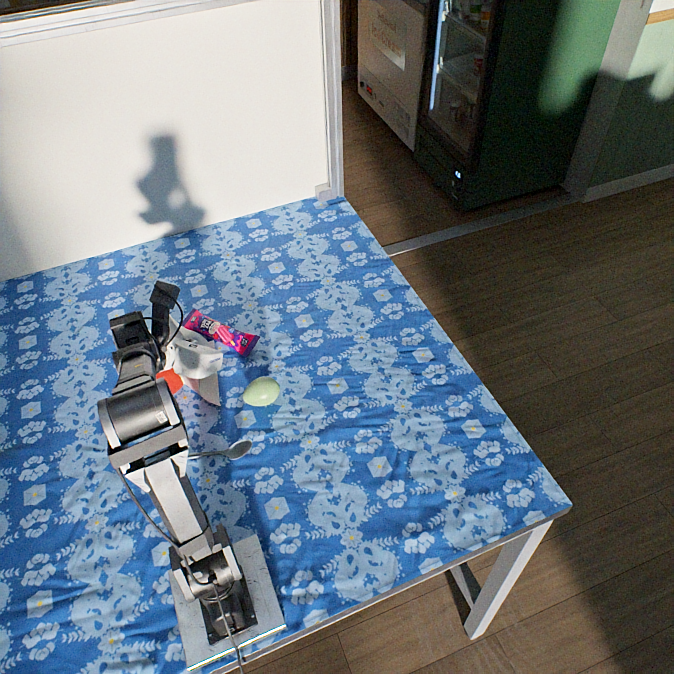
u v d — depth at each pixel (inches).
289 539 38.25
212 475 41.73
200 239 60.76
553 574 69.96
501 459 41.66
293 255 58.34
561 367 91.58
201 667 33.29
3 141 48.45
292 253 58.56
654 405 85.98
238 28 49.55
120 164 53.82
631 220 116.47
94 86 48.26
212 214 61.64
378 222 119.44
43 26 42.91
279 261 57.79
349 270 56.42
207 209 60.96
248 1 46.95
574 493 76.98
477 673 63.14
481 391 45.85
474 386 46.21
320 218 62.43
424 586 69.62
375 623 67.02
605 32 99.55
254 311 53.07
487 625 62.18
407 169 132.72
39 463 43.00
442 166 122.21
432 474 41.07
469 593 60.55
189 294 55.00
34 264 57.50
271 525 38.97
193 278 56.56
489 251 111.68
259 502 40.14
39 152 50.22
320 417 44.78
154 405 25.29
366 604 36.09
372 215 121.18
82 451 43.56
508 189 118.15
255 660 64.90
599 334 95.99
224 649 33.31
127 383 27.20
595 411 85.68
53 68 46.14
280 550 37.77
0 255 55.42
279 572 36.81
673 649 63.96
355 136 143.99
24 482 41.96
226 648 33.34
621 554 71.26
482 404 44.99
